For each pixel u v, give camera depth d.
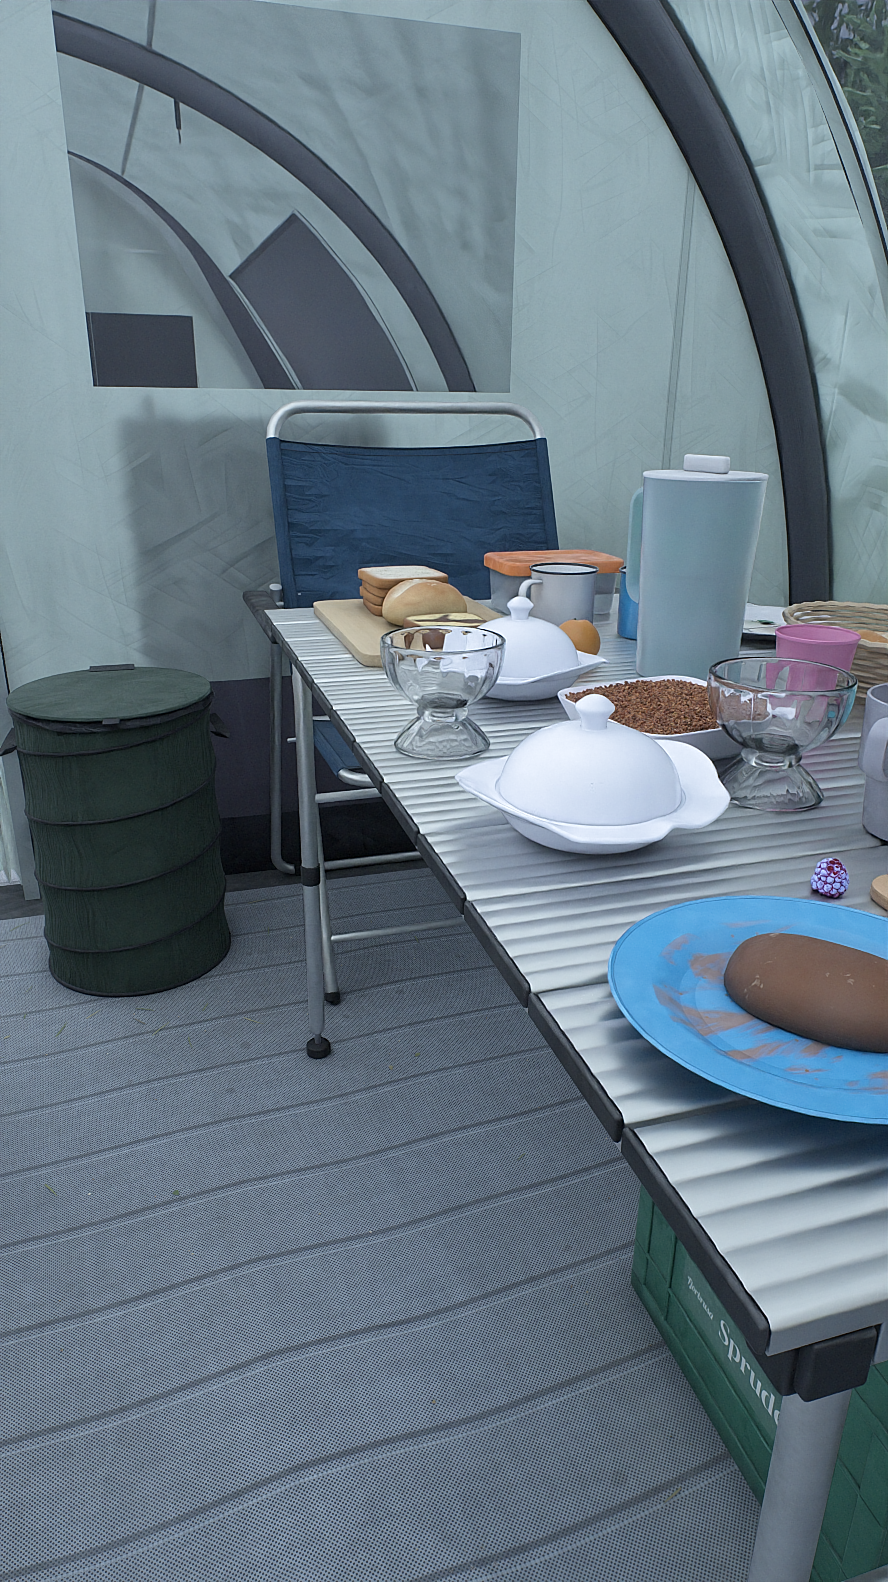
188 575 1.948
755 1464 0.949
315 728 1.766
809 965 0.449
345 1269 1.196
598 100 1.864
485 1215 1.278
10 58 1.587
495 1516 0.932
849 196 1.787
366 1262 1.206
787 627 0.903
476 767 0.682
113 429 1.818
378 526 1.808
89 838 1.633
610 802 0.593
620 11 1.786
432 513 1.838
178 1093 1.498
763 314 2.068
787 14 1.590
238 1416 1.021
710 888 0.583
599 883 0.596
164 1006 1.714
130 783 1.612
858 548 2.238
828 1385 0.322
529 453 1.885
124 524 1.882
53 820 1.635
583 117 1.866
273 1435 1.002
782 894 0.577
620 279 1.993
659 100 1.881
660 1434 1.007
